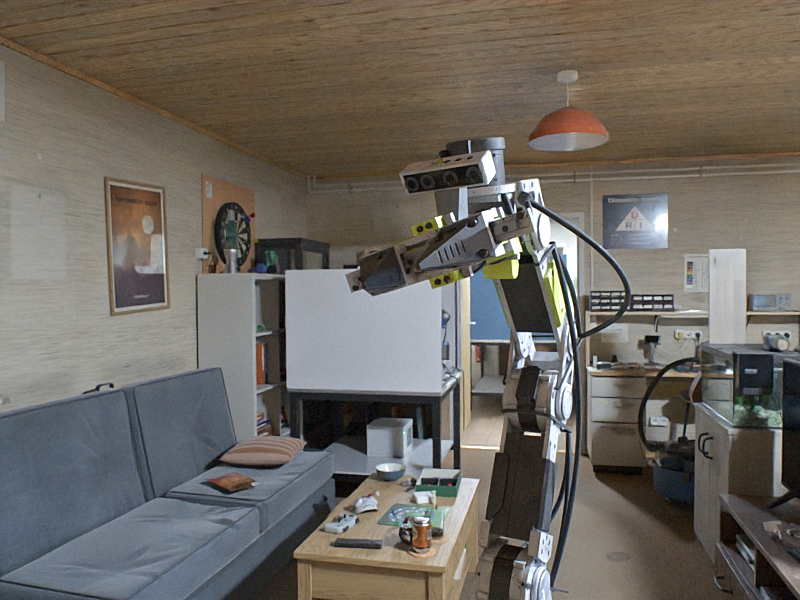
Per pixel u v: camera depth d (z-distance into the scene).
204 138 4.015
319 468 3.394
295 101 3.443
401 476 2.988
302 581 2.187
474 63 2.877
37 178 2.693
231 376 3.854
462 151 0.629
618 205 5.037
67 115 2.862
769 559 1.987
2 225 2.516
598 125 2.867
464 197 0.614
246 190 4.548
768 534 2.172
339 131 4.092
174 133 3.693
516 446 0.795
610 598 2.703
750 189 4.805
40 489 2.314
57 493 2.385
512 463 0.789
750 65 2.894
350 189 5.524
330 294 3.857
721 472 2.757
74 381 2.906
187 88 3.186
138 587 1.945
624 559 3.099
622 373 4.480
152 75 2.984
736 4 2.260
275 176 5.053
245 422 3.837
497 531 0.763
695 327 4.920
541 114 3.722
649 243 4.986
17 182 2.588
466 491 2.835
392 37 2.573
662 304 4.747
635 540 3.335
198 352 3.906
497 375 8.801
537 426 0.803
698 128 4.038
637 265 5.017
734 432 2.635
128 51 2.677
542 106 3.558
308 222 5.684
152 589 1.968
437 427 3.738
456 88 3.234
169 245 3.647
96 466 2.631
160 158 3.560
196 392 3.434
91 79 2.982
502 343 6.911
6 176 2.534
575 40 2.609
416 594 2.095
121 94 3.196
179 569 2.116
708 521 2.981
